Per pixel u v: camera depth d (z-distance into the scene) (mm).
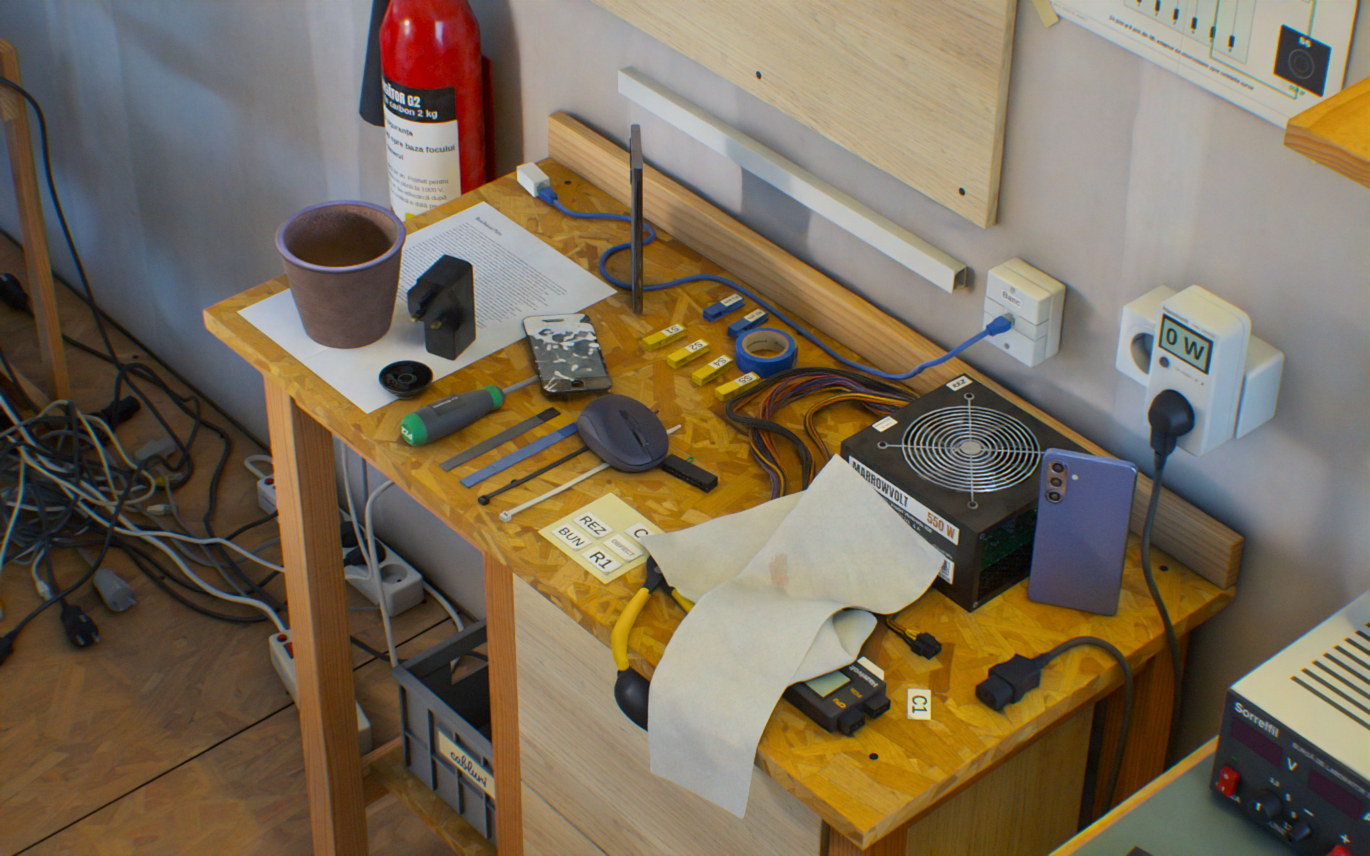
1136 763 2387
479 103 2836
